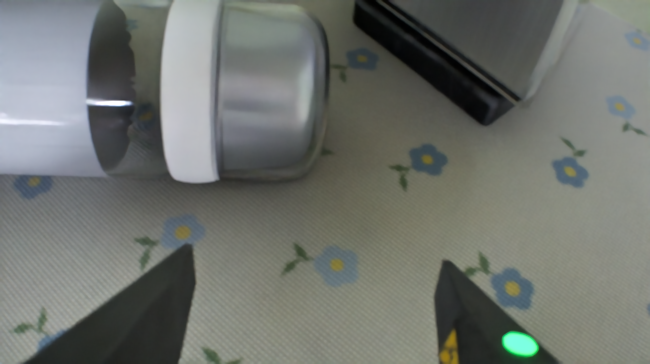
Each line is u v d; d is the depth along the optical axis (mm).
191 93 146
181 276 89
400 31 231
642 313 177
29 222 180
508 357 69
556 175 211
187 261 92
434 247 187
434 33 208
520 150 217
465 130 221
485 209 198
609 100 241
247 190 196
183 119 148
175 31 147
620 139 226
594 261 188
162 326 80
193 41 147
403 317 171
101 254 176
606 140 225
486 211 198
